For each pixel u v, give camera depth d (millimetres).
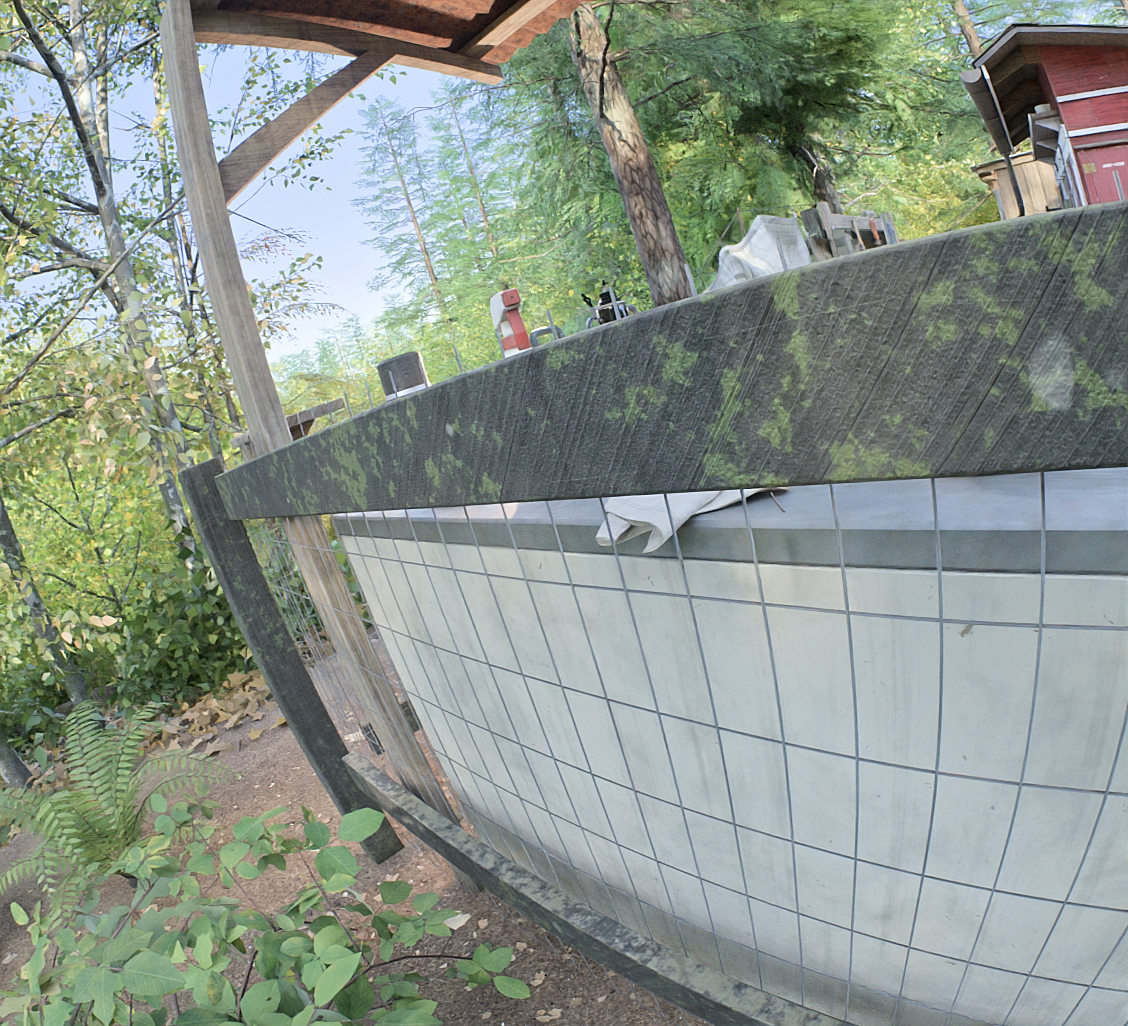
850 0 3330
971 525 291
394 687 2206
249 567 1125
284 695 1161
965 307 166
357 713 2073
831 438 223
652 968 550
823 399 220
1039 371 154
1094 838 261
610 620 549
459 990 875
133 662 2722
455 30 1101
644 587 501
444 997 863
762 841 513
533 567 601
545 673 664
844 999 508
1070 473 293
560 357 310
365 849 1296
